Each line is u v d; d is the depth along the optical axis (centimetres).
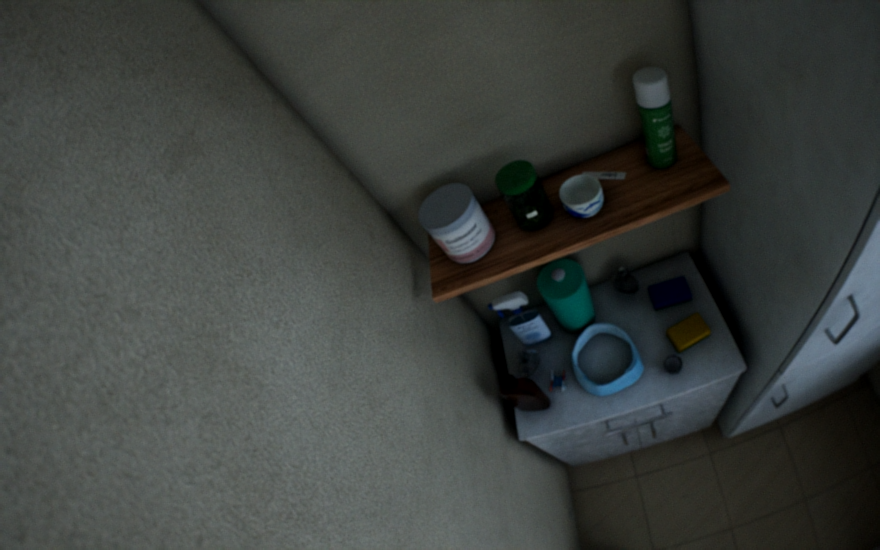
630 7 52.1
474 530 66.0
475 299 113.3
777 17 31.6
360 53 57.4
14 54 19.9
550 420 96.4
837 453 100.0
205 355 33.3
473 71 61.3
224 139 45.2
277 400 39.4
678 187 62.0
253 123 51.8
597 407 92.1
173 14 40.8
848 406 106.0
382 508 46.9
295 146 60.3
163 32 38.6
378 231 77.5
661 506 130.0
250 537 28.9
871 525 76.4
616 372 94.6
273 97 58.6
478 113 67.7
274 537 31.1
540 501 108.6
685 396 89.4
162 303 30.8
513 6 52.7
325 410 45.6
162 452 25.5
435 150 73.5
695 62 59.0
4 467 13.9
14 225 19.4
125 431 23.4
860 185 29.4
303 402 42.8
